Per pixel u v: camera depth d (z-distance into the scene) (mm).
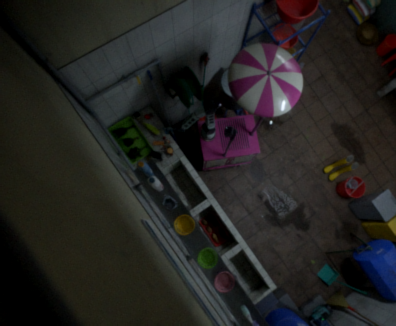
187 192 2708
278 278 3308
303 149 3488
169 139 2470
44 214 427
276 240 3345
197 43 2079
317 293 3319
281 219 3375
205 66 2401
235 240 2586
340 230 3453
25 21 1163
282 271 3321
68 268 390
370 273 2757
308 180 3458
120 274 558
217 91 3210
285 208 3391
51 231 413
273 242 3338
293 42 2491
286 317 2761
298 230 3388
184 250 1978
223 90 2601
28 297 247
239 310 1728
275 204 3381
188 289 1154
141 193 1790
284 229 3368
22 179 435
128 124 2435
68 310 264
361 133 3602
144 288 640
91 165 970
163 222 1888
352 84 3648
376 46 3740
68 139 902
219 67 2676
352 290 3403
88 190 735
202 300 1232
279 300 3064
